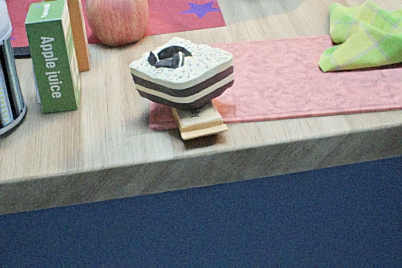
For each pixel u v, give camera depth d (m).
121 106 0.854
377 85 0.839
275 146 0.775
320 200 0.853
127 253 0.856
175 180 0.780
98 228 0.835
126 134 0.806
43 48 0.816
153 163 0.766
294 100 0.827
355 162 0.797
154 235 0.848
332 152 0.787
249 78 0.874
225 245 0.868
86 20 1.052
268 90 0.848
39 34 0.808
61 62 0.826
